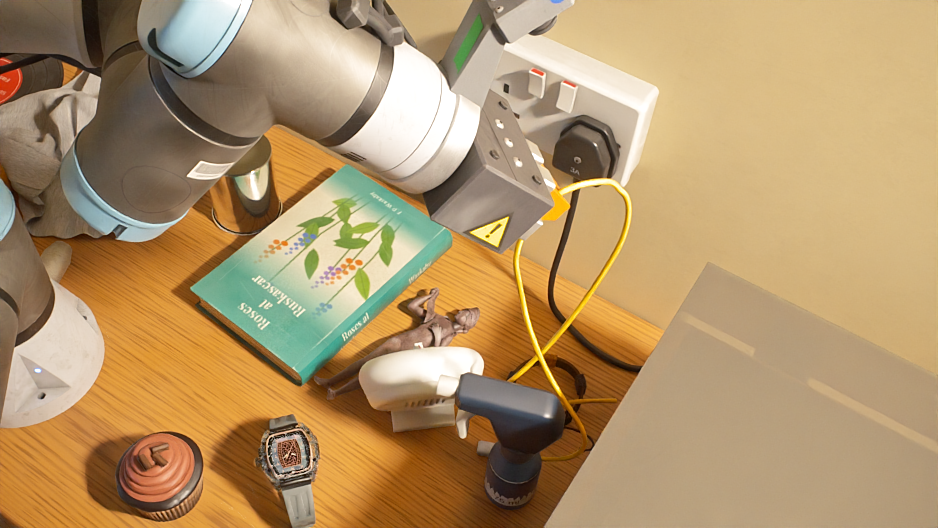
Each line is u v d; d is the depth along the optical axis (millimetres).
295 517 719
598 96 705
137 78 433
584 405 828
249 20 391
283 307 840
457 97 466
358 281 862
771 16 618
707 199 754
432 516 758
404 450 792
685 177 751
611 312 890
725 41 650
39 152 941
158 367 827
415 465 784
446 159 467
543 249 912
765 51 638
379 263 876
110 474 765
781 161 690
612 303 901
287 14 401
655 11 665
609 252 862
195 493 735
